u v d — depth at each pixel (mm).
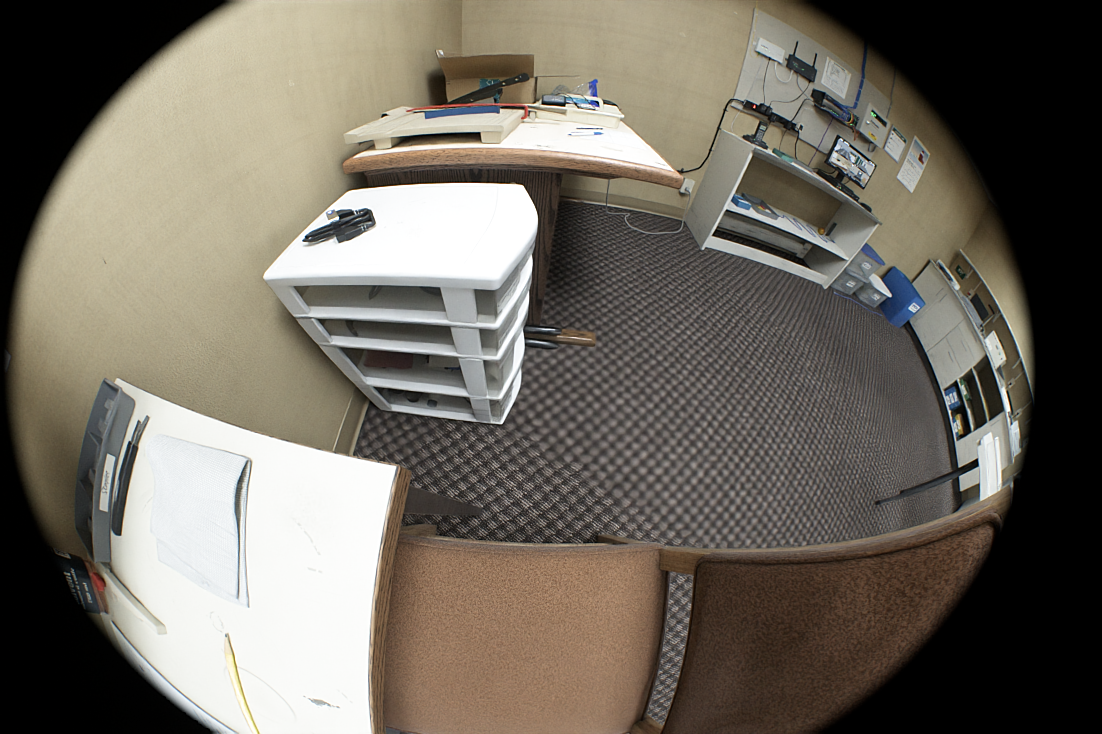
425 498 251
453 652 265
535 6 528
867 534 638
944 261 815
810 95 543
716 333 1200
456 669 248
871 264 1208
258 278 438
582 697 215
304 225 523
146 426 143
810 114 673
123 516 88
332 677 75
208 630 65
